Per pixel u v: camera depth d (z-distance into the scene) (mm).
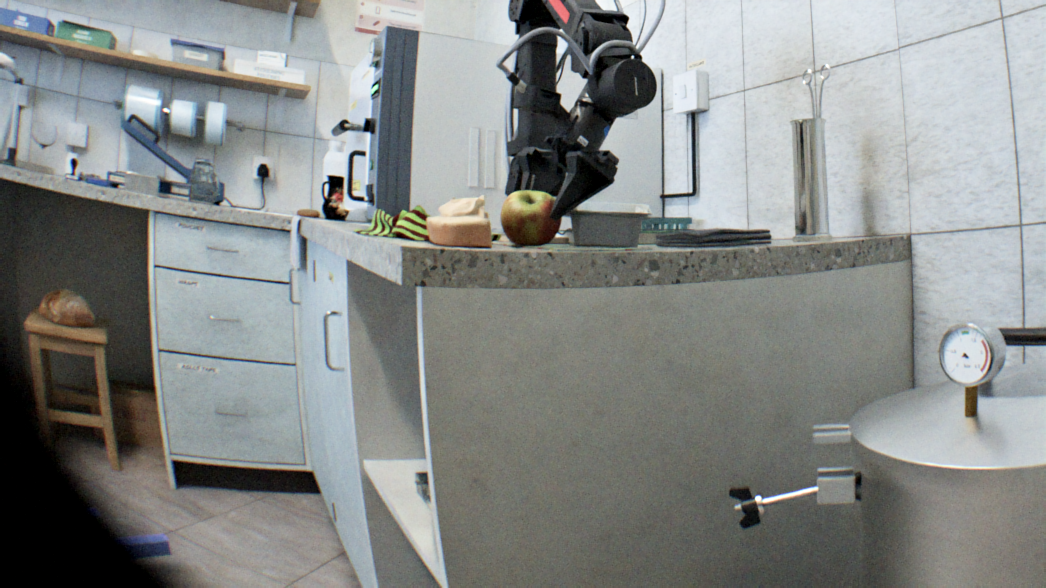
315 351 1344
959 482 419
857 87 1221
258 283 1640
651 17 1791
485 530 566
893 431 514
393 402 968
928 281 1017
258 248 1673
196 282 1516
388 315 1015
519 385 648
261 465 1442
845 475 554
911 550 435
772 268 887
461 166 1344
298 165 2318
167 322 1419
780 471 803
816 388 876
